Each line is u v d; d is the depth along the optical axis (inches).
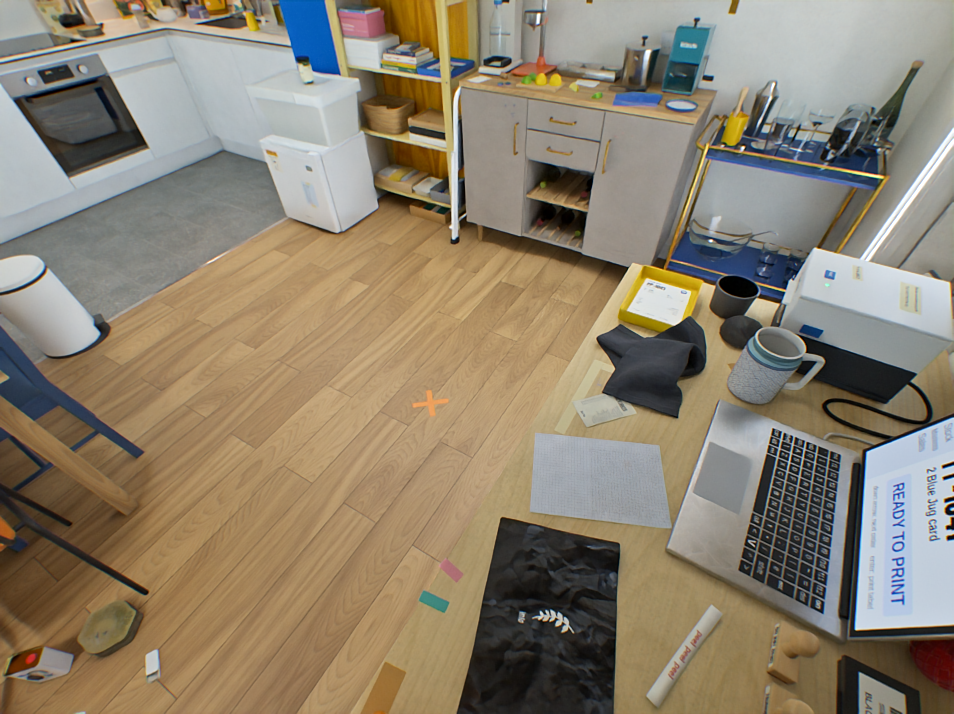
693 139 77.11
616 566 24.02
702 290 40.79
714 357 35.01
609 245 93.07
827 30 69.19
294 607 55.85
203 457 70.95
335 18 95.77
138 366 84.90
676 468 28.41
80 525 63.58
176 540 61.89
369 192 119.05
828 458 28.15
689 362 33.84
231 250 111.99
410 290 99.70
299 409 77.24
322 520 63.53
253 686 50.36
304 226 119.52
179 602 56.46
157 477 68.64
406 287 100.48
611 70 85.18
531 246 111.15
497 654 20.77
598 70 83.68
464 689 20.49
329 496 66.04
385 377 82.00
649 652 21.63
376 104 113.93
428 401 77.96
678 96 78.12
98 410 77.77
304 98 94.17
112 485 60.89
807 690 20.51
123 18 135.04
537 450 29.44
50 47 110.52
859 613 21.37
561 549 24.47
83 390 80.98
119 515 64.52
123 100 124.47
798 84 74.89
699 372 33.96
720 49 77.03
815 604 22.43
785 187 85.29
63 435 74.27
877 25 66.29
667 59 81.66
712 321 37.89
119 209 127.62
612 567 24.01
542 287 99.70
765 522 25.35
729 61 77.45
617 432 30.35
